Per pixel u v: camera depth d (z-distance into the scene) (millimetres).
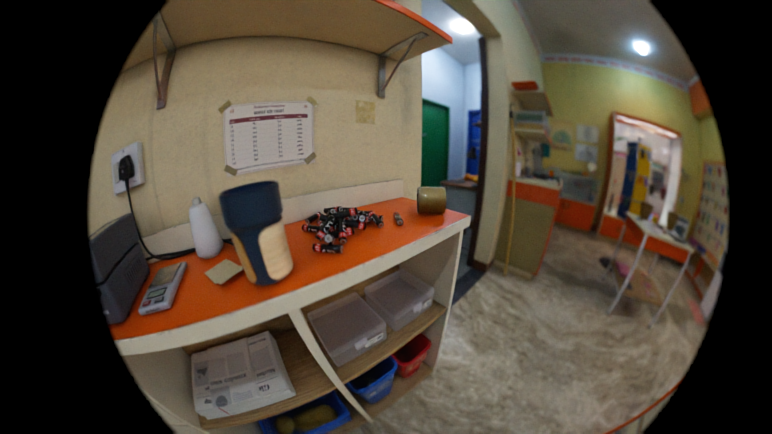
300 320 207
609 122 1689
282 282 194
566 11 829
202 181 223
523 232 1405
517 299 1230
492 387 621
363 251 281
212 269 180
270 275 179
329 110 387
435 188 428
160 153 128
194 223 177
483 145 1357
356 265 245
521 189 1350
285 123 322
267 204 166
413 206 511
